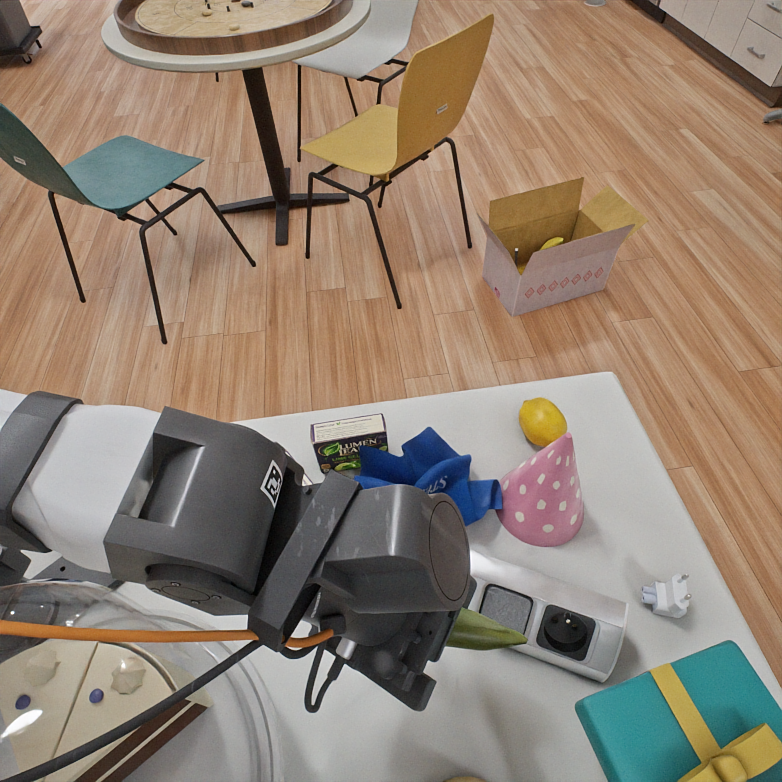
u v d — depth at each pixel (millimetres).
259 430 678
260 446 247
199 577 214
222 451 236
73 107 3047
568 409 677
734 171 2328
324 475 633
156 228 2251
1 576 444
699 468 1430
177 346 1806
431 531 243
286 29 1492
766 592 1224
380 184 1651
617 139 2547
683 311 1804
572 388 698
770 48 2564
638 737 376
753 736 356
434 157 2517
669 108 2720
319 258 2073
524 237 1888
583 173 2372
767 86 2694
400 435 663
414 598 239
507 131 2644
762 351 1678
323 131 2730
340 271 2018
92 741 191
